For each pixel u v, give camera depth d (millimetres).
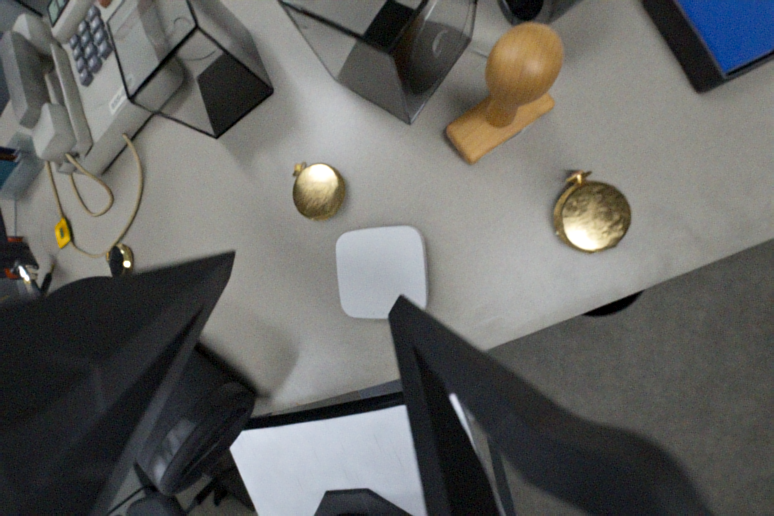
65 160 239
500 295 163
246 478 442
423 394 67
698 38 112
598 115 140
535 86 92
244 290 222
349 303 180
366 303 176
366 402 394
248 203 216
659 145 132
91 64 223
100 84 229
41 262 344
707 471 798
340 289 181
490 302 165
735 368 766
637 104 134
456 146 159
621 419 882
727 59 110
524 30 87
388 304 172
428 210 174
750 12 105
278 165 206
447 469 56
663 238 134
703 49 112
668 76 128
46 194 330
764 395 741
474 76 160
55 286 333
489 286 165
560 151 148
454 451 60
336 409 406
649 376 850
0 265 280
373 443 361
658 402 843
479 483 58
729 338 769
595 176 143
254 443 430
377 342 189
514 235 159
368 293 175
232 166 220
